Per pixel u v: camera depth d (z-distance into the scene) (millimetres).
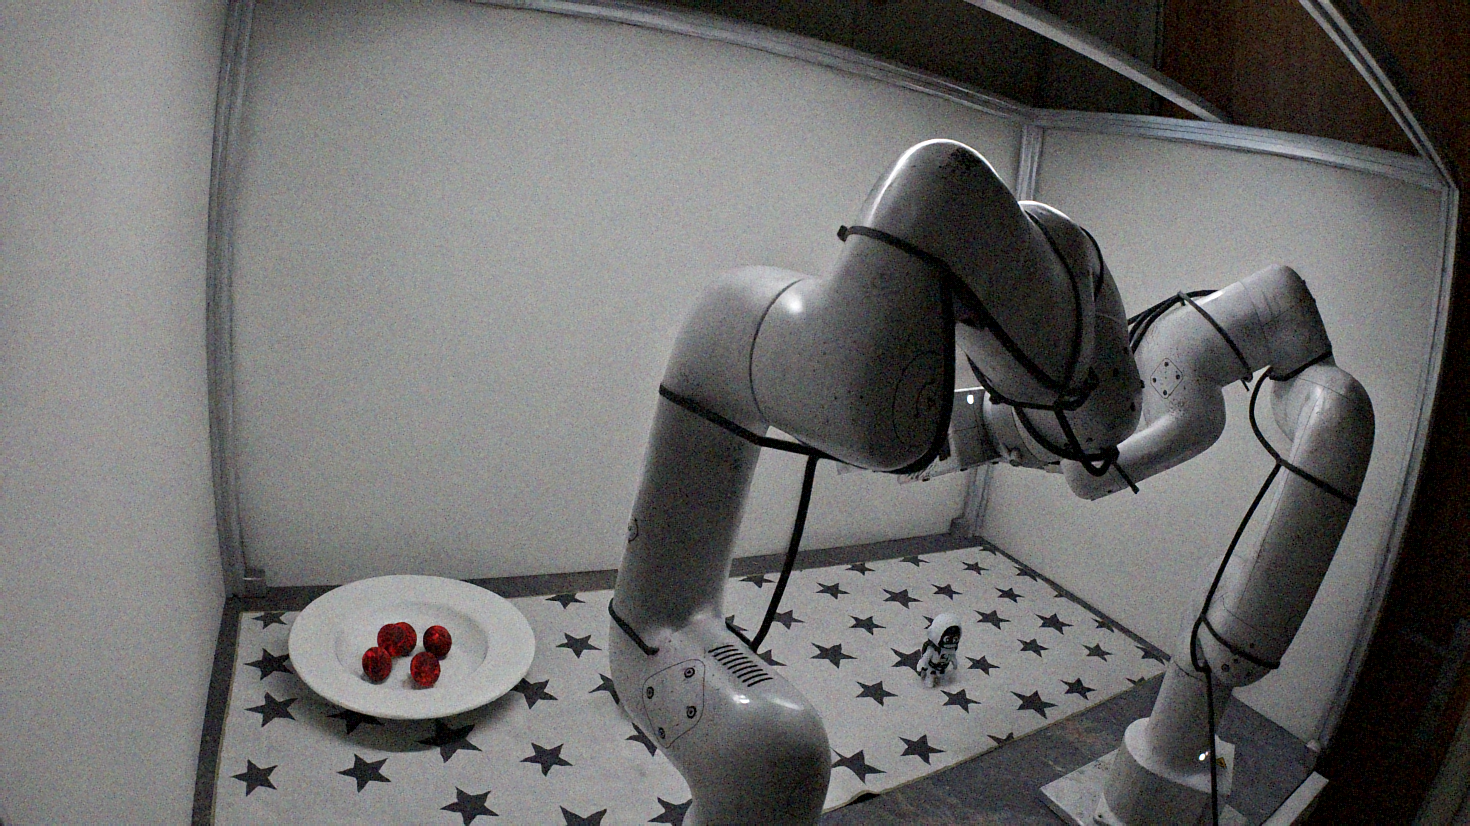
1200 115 971
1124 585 1192
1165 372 640
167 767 508
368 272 937
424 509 1048
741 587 1203
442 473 1048
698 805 413
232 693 740
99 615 397
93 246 395
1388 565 740
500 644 887
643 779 765
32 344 299
